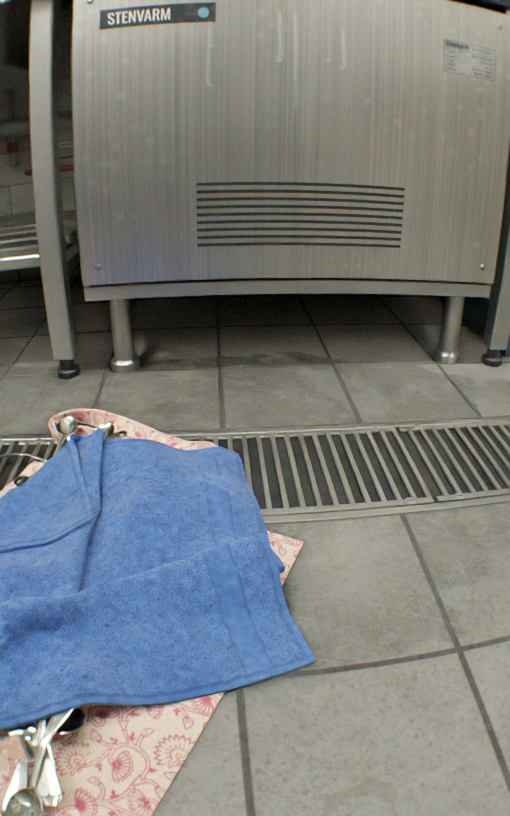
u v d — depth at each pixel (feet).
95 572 1.547
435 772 1.032
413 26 2.060
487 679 1.276
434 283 2.820
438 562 1.716
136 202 2.427
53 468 1.892
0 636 1.162
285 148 2.363
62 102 3.970
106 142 2.257
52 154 2.288
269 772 1.063
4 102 3.871
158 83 2.139
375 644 1.425
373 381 2.915
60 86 3.888
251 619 1.478
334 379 2.928
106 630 1.353
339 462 2.239
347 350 3.281
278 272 2.681
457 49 2.123
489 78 2.205
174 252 2.576
